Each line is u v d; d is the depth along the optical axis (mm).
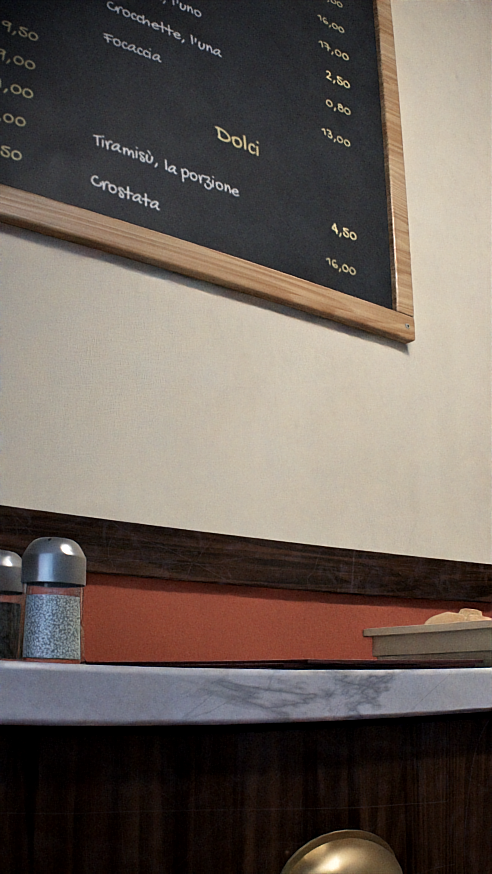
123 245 1052
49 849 437
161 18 1167
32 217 986
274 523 1138
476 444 1406
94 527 973
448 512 1337
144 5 1154
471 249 1498
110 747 469
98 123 1074
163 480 1053
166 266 1097
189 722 485
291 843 526
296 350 1214
